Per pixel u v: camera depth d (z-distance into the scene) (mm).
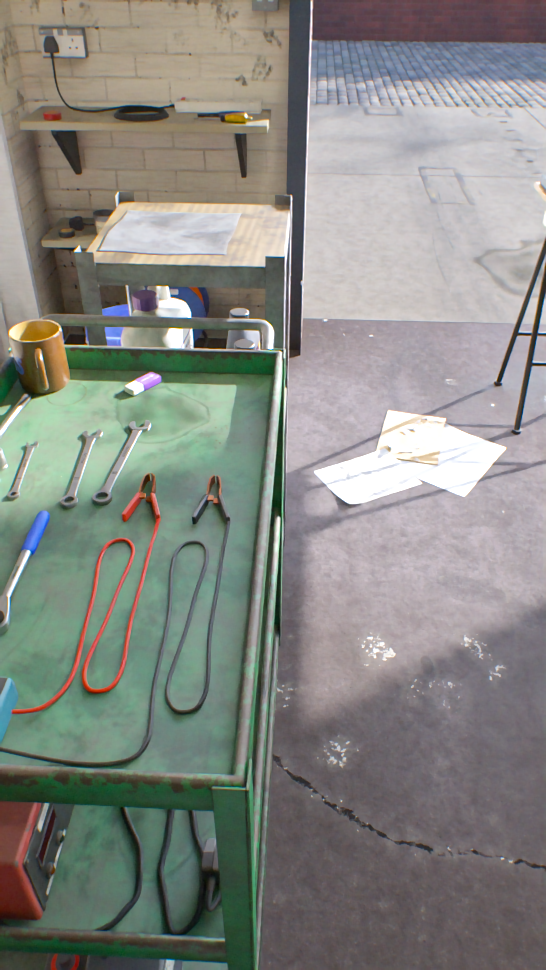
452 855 1429
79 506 977
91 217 2873
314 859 1421
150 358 1252
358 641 1849
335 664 1792
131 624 811
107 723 715
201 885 919
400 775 1561
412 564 2070
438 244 4086
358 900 1362
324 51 9841
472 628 1885
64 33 2452
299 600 1958
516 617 1916
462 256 3944
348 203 4657
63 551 908
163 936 840
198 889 921
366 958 1286
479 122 6502
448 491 2333
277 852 1431
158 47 2508
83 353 1252
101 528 942
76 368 1270
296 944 1303
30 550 890
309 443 2541
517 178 5122
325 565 2064
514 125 6416
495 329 3250
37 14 2465
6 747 694
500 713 1684
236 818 646
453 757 1596
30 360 1161
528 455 2492
